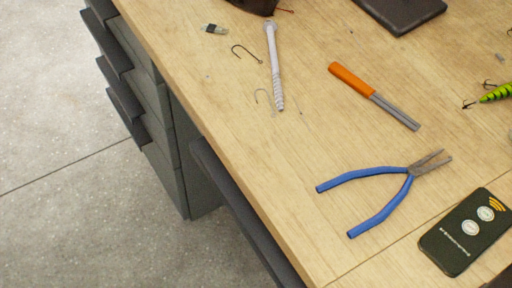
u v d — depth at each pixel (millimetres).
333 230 539
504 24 720
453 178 577
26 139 1490
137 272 1273
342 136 607
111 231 1333
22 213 1357
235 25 709
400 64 673
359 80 645
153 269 1278
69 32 1738
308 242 530
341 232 537
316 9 730
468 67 672
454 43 697
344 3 738
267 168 580
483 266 519
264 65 668
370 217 548
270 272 586
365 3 719
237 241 1324
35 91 1591
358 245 530
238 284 1261
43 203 1375
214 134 605
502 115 629
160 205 1378
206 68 663
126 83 1115
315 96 640
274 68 650
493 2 745
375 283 507
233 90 643
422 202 559
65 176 1423
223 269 1281
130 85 1098
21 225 1338
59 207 1369
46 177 1420
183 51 679
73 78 1623
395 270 515
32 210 1363
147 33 697
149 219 1354
